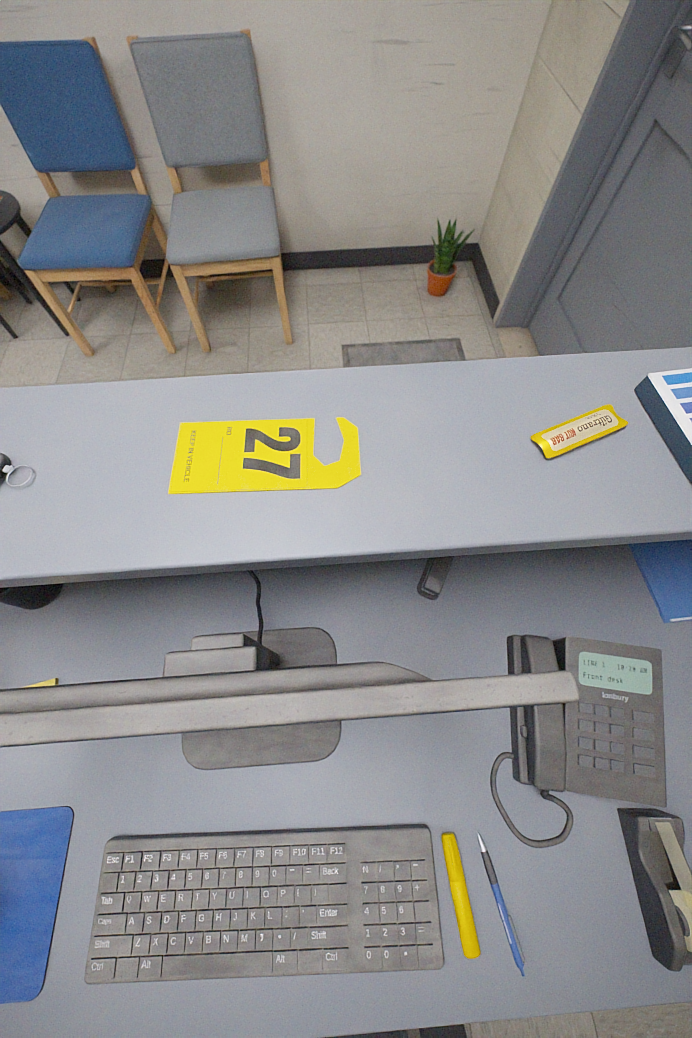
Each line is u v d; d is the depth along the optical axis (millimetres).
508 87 1604
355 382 468
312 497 402
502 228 1875
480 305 2086
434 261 2056
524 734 557
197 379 473
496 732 595
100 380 1882
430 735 594
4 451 430
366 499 400
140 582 700
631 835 522
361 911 496
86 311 2094
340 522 390
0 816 552
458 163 1827
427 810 554
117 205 1665
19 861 531
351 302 2105
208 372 1898
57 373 1904
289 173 1816
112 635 661
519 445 427
